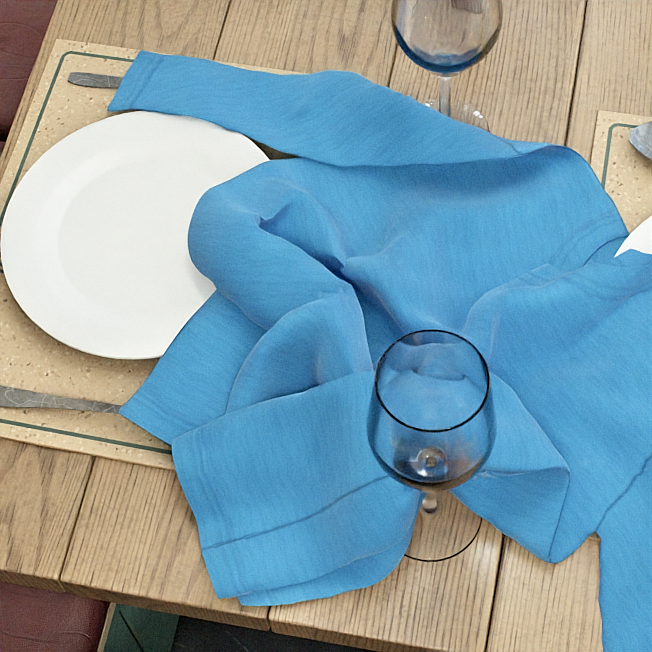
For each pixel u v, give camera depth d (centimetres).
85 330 104.4
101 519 100.0
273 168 109.1
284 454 96.6
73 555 99.0
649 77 114.4
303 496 96.9
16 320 107.1
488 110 113.8
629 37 116.3
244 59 117.5
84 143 111.9
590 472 97.2
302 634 97.5
